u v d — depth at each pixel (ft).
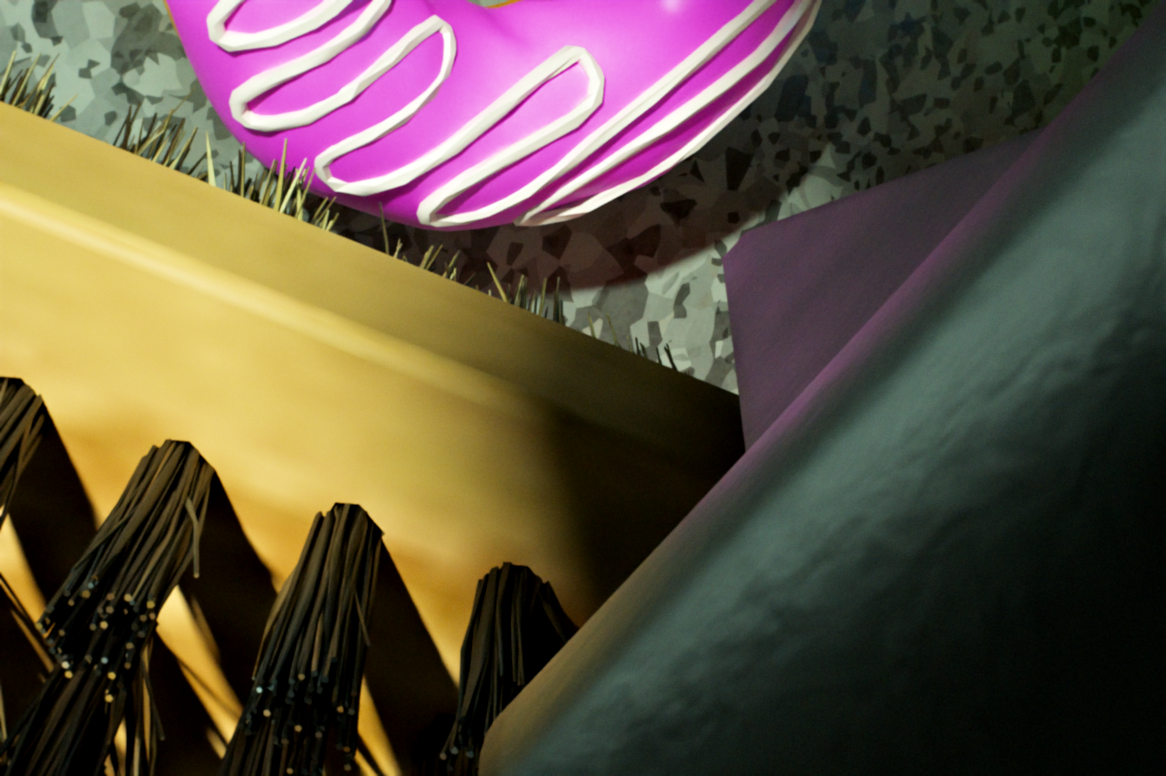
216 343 0.289
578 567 0.299
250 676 0.304
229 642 0.303
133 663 0.252
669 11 1.088
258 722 0.251
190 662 0.304
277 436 0.293
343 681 0.256
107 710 0.279
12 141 0.299
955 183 0.234
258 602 0.301
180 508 0.276
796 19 1.119
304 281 0.296
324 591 0.269
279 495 0.296
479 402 0.291
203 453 0.294
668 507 0.296
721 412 0.315
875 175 1.320
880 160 1.319
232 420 0.292
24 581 0.300
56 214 0.285
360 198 1.066
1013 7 1.333
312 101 1.014
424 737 0.304
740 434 0.310
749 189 1.280
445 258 1.199
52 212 0.285
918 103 1.320
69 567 0.299
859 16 1.280
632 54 1.082
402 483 0.295
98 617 0.246
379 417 0.292
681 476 0.295
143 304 0.287
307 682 0.259
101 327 0.288
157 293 0.287
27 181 0.288
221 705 0.306
